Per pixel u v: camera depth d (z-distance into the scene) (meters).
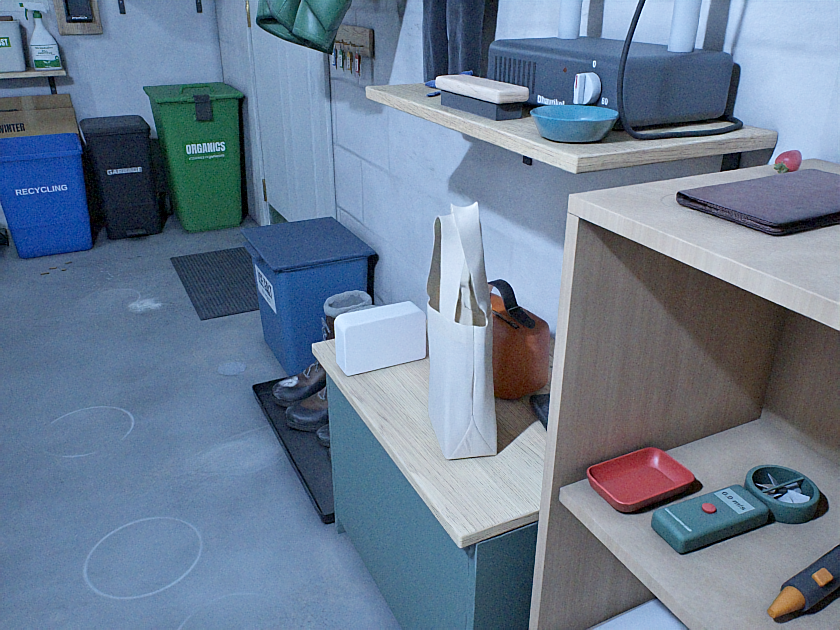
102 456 1.794
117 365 2.213
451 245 0.933
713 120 0.921
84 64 3.291
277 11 1.491
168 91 3.198
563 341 0.736
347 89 2.093
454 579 0.992
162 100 3.026
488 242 1.527
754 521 0.748
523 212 1.386
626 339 0.771
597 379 0.775
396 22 1.725
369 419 1.121
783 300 0.491
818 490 0.777
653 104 0.841
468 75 1.018
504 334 1.126
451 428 1.001
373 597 1.387
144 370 2.185
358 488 1.336
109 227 3.236
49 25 3.174
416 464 1.015
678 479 0.819
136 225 3.280
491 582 0.946
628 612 0.981
